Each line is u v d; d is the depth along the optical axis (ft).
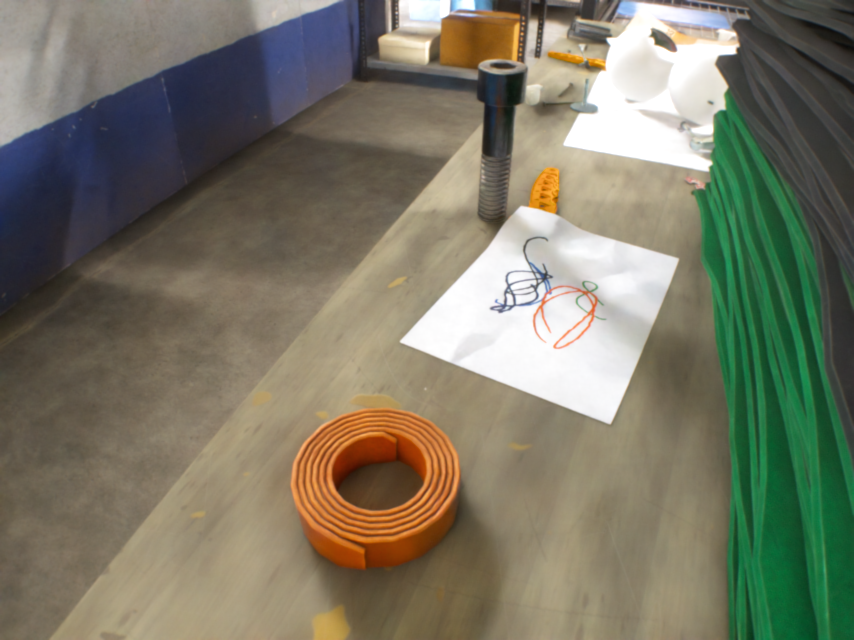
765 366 0.957
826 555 0.549
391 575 0.902
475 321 1.389
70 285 5.731
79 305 5.474
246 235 6.476
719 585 0.880
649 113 2.534
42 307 5.445
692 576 0.894
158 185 6.969
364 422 1.046
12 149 5.037
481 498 1.016
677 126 2.420
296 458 0.980
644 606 0.858
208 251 6.220
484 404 1.189
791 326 0.821
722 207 1.494
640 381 1.241
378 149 8.319
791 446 0.809
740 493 0.873
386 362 1.283
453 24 9.813
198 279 5.817
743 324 1.095
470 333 1.355
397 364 1.278
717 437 1.118
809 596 0.650
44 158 5.391
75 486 3.874
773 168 1.134
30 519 3.647
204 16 6.924
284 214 6.844
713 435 1.123
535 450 1.098
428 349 1.311
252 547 0.935
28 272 5.527
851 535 0.562
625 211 1.824
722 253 1.441
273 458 1.077
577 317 1.403
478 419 1.158
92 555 3.476
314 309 5.453
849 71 0.743
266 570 0.904
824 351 0.672
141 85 6.309
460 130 8.910
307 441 1.007
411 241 1.669
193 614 0.842
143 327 5.227
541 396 1.202
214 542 0.939
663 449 1.097
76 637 0.800
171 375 4.754
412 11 15.036
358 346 1.322
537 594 0.878
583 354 1.301
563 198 1.884
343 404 1.185
